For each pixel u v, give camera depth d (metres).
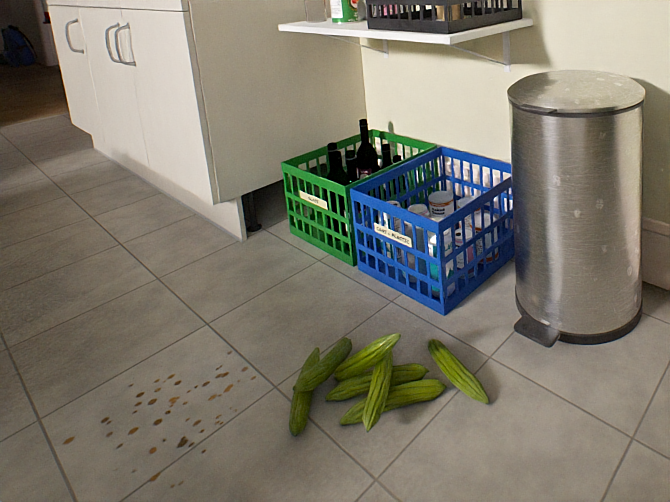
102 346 1.108
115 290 1.307
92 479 0.812
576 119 0.956
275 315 1.182
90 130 2.158
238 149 1.480
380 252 1.401
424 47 1.607
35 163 2.273
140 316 1.201
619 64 1.199
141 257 1.458
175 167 1.575
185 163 1.514
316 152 1.604
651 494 0.749
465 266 1.200
